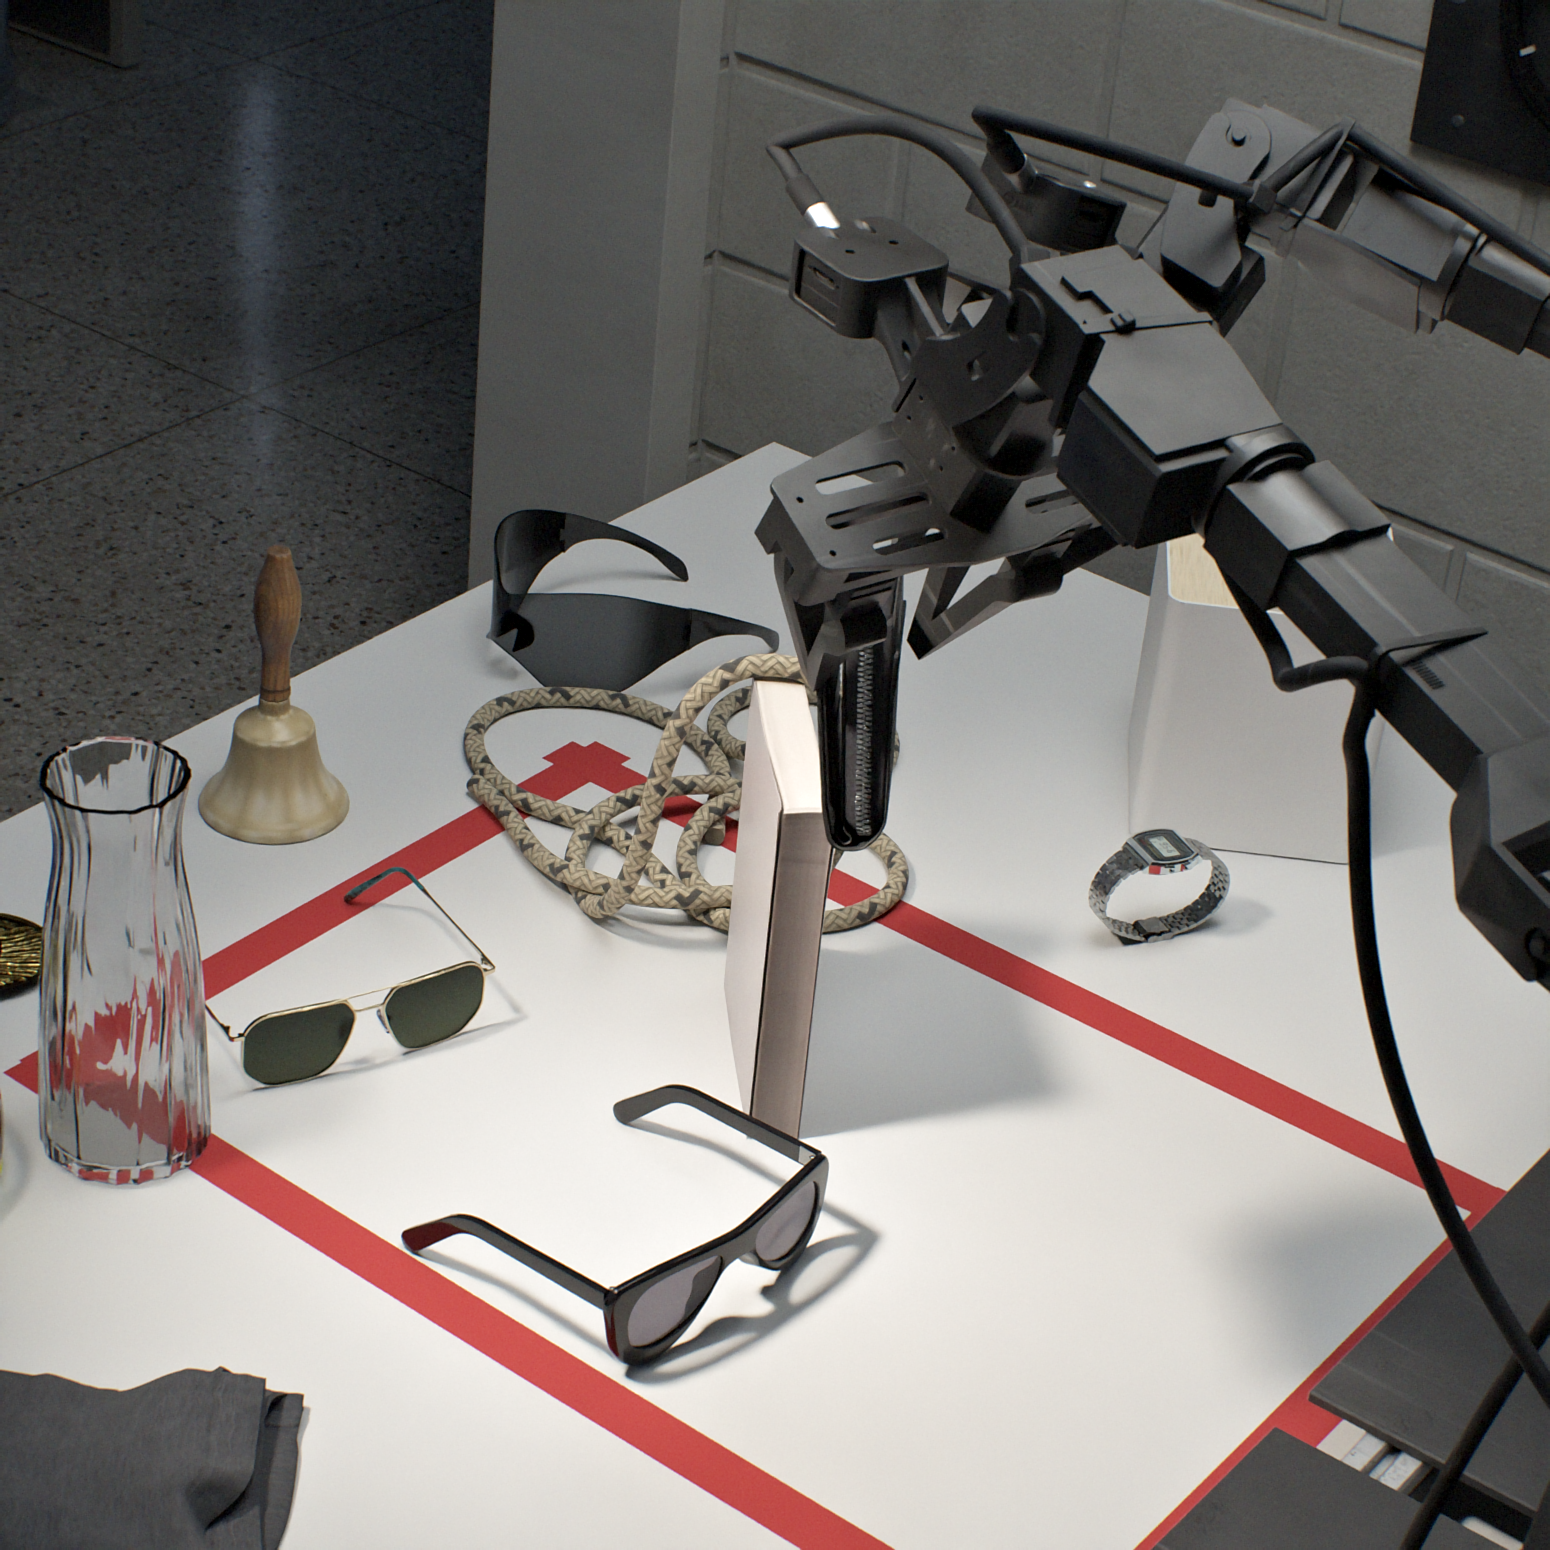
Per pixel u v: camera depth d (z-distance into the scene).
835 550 1.186
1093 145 1.256
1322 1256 1.566
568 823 1.830
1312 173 1.324
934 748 1.940
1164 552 1.855
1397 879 1.858
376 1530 1.363
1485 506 2.785
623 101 3.073
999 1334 1.501
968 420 1.169
